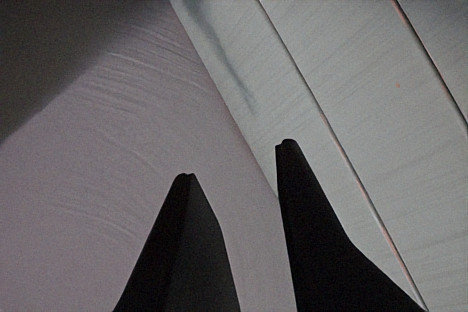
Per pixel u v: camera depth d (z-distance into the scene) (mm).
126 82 538
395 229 433
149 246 83
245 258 532
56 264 477
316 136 467
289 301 535
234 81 533
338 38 402
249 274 529
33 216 481
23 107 501
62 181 496
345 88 417
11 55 509
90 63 531
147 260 81
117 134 523
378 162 420
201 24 539
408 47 354
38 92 509
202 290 85
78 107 517
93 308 478
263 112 515
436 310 428
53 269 476
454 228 382
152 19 563
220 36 521
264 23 462
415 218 410
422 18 336
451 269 399
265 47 474
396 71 371
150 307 72
